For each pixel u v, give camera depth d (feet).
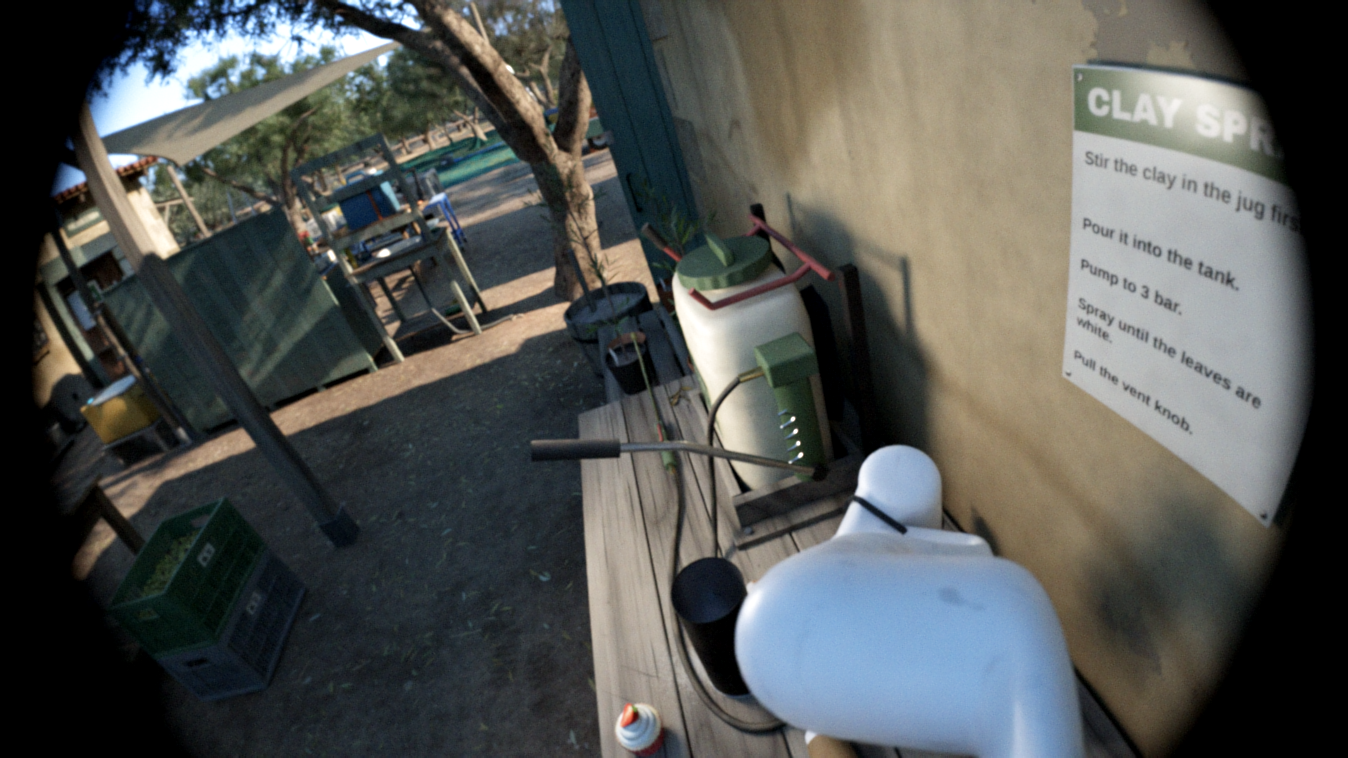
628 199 9.186
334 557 8.236
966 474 2.774
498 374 12.067
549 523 7.600
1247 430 1.112
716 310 3.022
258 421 7.258
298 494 7.874
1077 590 2.077
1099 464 1.754
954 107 1.893
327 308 13.370
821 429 3.304
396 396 12.656
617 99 8.327
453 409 11.289
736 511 3.320
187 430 14.189
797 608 0.779
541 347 12.613
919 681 0.668
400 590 7.257
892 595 0.737
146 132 14.408
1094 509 1.844
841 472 3.334
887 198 2.629
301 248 12.615
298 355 13.746
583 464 4.464
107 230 24.697
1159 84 1.071
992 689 0.618
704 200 7.463
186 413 13.801
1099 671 2.040
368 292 14.471
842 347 4.042
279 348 13.565
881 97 2.346
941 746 0.675
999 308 2.059
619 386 6.767
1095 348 1.574
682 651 2.821
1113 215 1.346
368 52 20.225
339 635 6.812
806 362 2.768
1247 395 1.092
